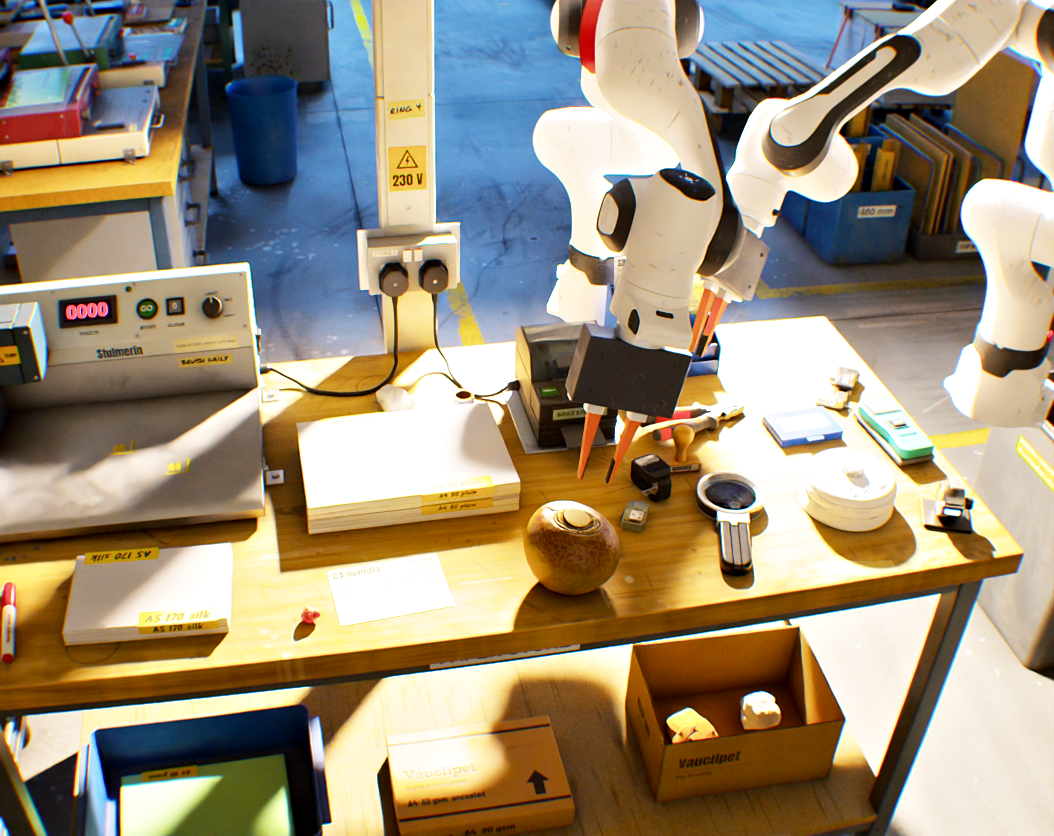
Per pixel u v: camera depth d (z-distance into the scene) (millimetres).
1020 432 2422
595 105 1761
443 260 1831
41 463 1582
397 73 1684
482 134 5318
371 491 1533
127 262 3123
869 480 1562
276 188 4722
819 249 4277
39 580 1426
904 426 1717
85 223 3031
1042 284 1695
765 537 1540
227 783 1884
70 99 2668
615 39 1407
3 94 2695
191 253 3405
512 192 4718
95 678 1287
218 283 1716
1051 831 2080
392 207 1806
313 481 1549
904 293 4040
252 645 1346
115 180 2587
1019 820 2107
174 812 1825
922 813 2131
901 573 1479
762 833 1849
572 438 1667
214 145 5166
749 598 1438
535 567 1406
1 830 1816
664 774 1861
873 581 1473
